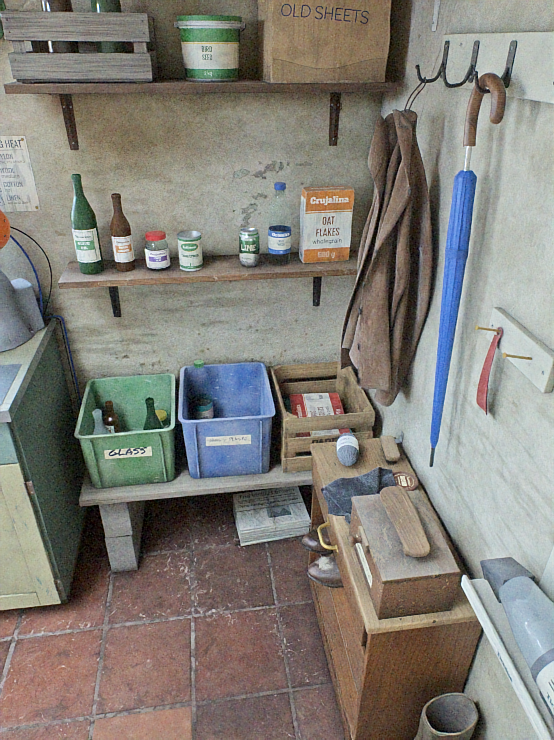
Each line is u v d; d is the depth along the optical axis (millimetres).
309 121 1716
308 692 1683
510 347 1055
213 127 1686
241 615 1908
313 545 1776
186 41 1419
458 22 1206
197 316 1999
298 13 1369
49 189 1710
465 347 1276
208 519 2289
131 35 1343
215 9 1533
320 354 2155
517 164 1022
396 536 1244
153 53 1466
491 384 1170
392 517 1238
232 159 1741
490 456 1195
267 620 1892
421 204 1362
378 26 1420
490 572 1035
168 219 1808
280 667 1750
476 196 1179
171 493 1864
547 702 852
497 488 1174
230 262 1829
